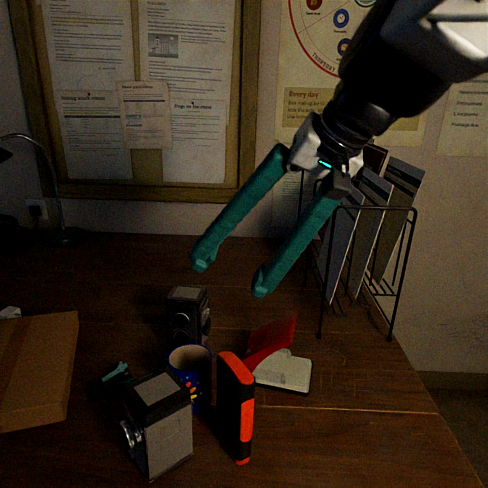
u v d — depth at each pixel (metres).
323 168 0.442
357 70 0.347
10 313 0.931
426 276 1.630
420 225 1.543
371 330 0.951
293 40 1.301
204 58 1.315
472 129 1.393
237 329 0.940
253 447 0.627
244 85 1.326
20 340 0.797
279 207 1.529
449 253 1.586
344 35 1.290
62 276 1.182
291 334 0.715
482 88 1.340
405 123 1.393
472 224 1.535
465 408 1.738
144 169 1.477
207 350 0.708
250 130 1.384
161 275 1.206
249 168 1.437
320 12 1.266
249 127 1.380
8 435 0.637
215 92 1.356
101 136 1.427
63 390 0.674
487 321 1.706
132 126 1.407
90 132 1.423
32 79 1.341
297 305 1.055
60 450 0.613
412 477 0.585
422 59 0.295
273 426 0.668
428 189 1.486
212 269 1.256
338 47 1.304
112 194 1.495
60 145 1.451
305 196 1.509
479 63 0.269
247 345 0.827
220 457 0.608
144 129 1.410
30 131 1.449
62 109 1.394
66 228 1.506
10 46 1.339
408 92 0.347
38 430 0.648
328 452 0.622
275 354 0.820
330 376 0.791
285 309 1.034
